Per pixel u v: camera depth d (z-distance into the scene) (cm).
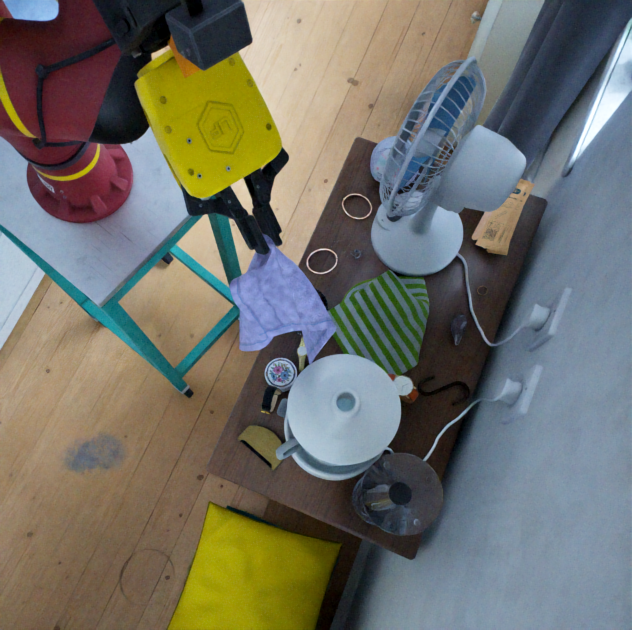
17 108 76.6
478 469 87.2
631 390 51.7
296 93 215.2
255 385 102.2
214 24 35.7
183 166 47.0
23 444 184.7
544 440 66.1
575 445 57.7
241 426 100.4
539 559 55.3
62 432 185.5
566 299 79.9
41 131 78.8
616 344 58.7
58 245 109.7
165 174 113.3
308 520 178.3
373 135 211.0
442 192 86.4
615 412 52.7
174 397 188.1
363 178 111.9
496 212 107.7
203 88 45.6
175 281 198.0
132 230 110.5
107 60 73.5
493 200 83.2
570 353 69.9
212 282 175.6
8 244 173.6
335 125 212.1
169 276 198.5
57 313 195.3
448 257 106.0
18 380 189.7
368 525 96.2
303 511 97.0
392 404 76.2
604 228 78.5
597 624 42.7
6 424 186.3
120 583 174.3
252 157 48.7
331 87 215.7
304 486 97.8
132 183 112.7
